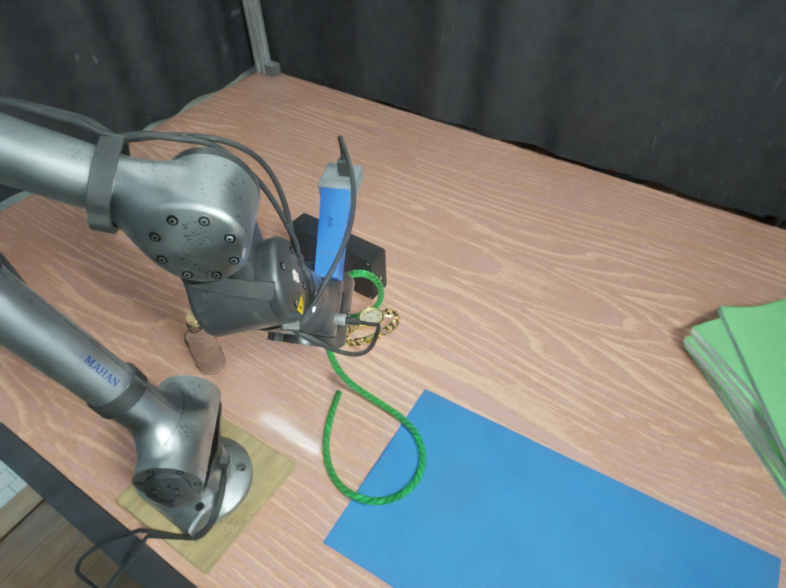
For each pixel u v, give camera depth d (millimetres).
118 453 682
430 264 910
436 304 849
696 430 697
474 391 740
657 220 983
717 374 713
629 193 1039
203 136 374
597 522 616
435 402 725
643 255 920
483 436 691
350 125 1219
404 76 1222
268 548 603
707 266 901
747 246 933
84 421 714
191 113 1263
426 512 626
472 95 1161
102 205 331
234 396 738
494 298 856
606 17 921
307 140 1178
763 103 875
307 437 695
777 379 672
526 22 998
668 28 886
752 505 630
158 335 812
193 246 345
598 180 1068
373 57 1227
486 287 873
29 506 1535
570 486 645
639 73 949
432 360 776
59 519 1514
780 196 959
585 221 983
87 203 329
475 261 914
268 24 1331
